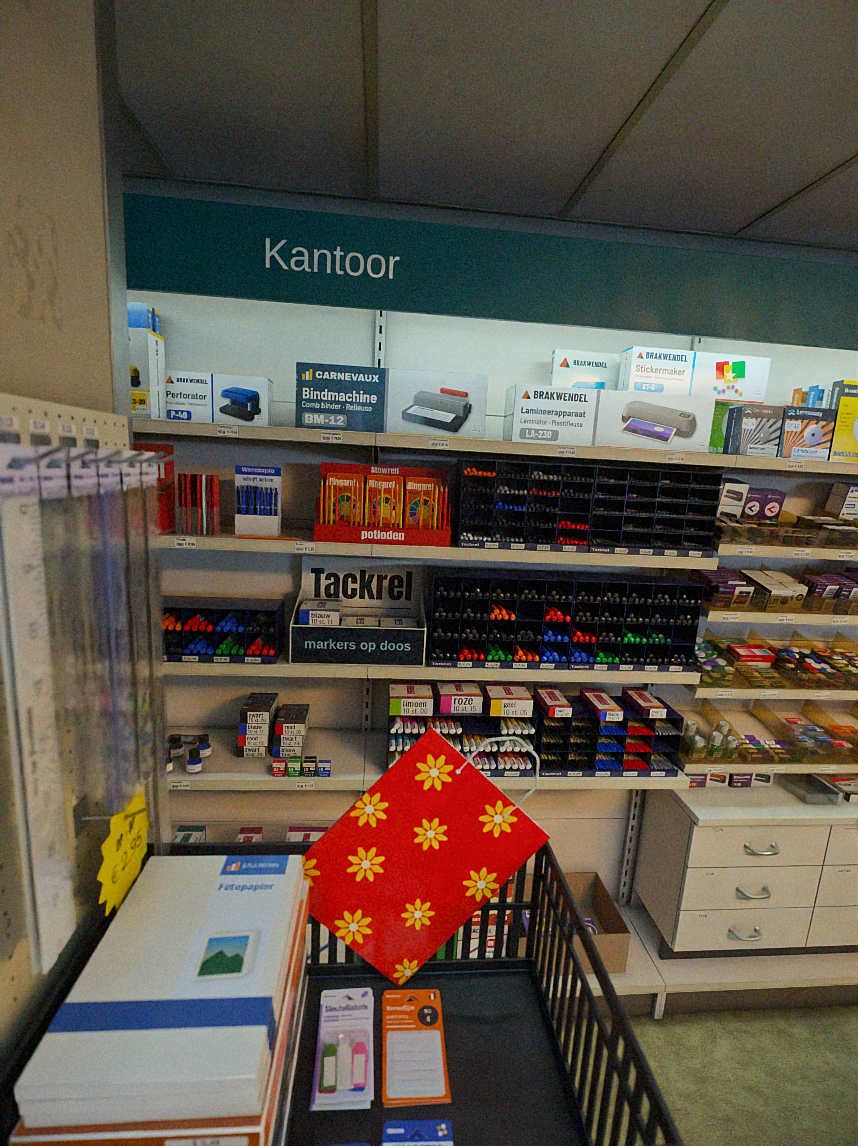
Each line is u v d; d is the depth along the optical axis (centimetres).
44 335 58.8
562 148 139.3
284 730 174.5
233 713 192.5
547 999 81.3
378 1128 66.5
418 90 120.7
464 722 176.5
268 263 128.6
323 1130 65.9
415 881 82.8
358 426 153.4
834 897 189.9
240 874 71.1
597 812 213.4
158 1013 52.8
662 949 195.1
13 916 53.9
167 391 154.7
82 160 64.7
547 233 178.4
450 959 87.4
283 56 112.7
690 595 177.5
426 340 174.8
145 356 143.0
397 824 81.5
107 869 62.4
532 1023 80.2
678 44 103.9
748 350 184.6
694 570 184.5
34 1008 57.9
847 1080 174.0
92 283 68.0
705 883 183.9
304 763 165.4
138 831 70.5
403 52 109.8
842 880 188.8
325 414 152.2
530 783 171.6
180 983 56.0
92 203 67.3
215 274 128.1
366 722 195.5
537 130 132.5
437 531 158.5
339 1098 68.3
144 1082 47.0
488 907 86.0
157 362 148.1
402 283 132.1
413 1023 78.6
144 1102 47.5
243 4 100.3
